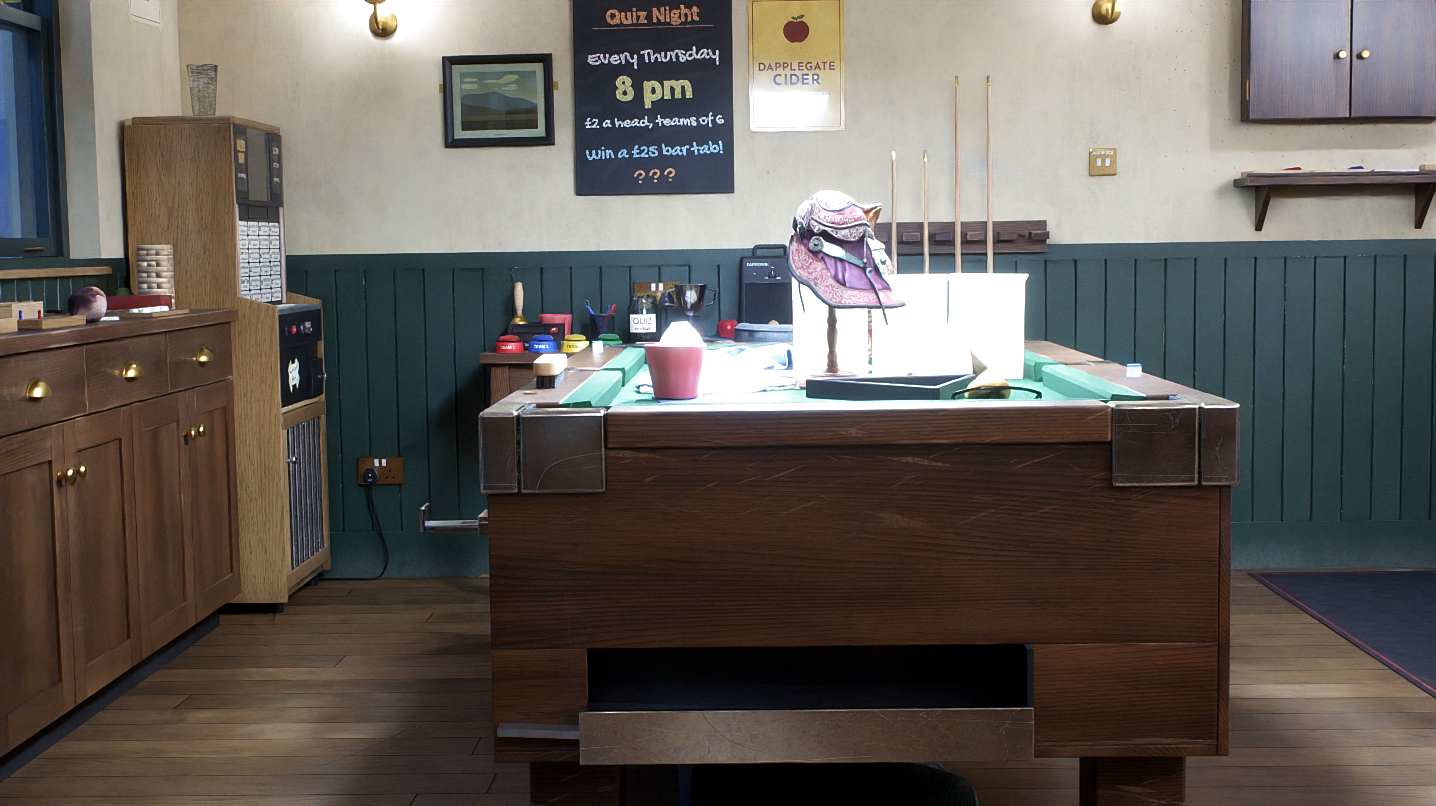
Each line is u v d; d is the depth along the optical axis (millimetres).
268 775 3807
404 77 5938
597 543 2742
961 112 5915
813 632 2748
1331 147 5903
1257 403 5981
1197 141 5909
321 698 4455
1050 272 5956
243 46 5938
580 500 2737
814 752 2729
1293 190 5918
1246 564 6022
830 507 2731
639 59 5900
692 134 5918
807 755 2729
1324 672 4574
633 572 2745
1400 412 5976
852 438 2711
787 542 2737
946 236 5862
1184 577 2731
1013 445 2718
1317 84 5783
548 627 2755
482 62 5915
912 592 2740
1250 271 5944
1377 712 4183
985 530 2730
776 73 5912
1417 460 5988
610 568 2745
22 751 3895
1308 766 3765
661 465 2730
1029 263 5954
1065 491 2723
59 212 5144
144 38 5603
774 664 2886
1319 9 5763
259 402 5407
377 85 5941
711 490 2732
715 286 5980
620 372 3588
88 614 4131
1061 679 2748
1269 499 6008
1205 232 5935
